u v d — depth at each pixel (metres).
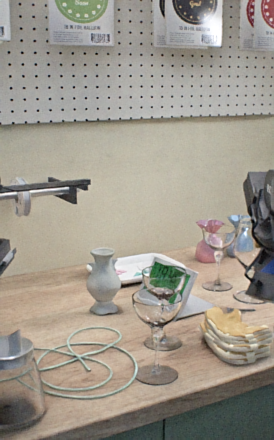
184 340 0.877
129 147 1.231
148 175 1.273
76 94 1.120
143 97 1.193
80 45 1.033
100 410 0.688
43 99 1.090
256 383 0.787
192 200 1.350
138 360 0.814
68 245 1.223
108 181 1.229
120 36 1.131
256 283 0.762
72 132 1.159
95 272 0.958
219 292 1.075
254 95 1.331
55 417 0.673
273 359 0.813
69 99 1.116
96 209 1.233
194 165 1.326
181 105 1.242
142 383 0.751
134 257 1.232
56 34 1.005
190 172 1.326
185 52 1.212
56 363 0.805
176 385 0.745
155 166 1.276
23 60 1.052
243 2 1.175
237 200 1.417
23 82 1.063
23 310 0.994
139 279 1.106
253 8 1.191
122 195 1.255
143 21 1.146
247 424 0.837
